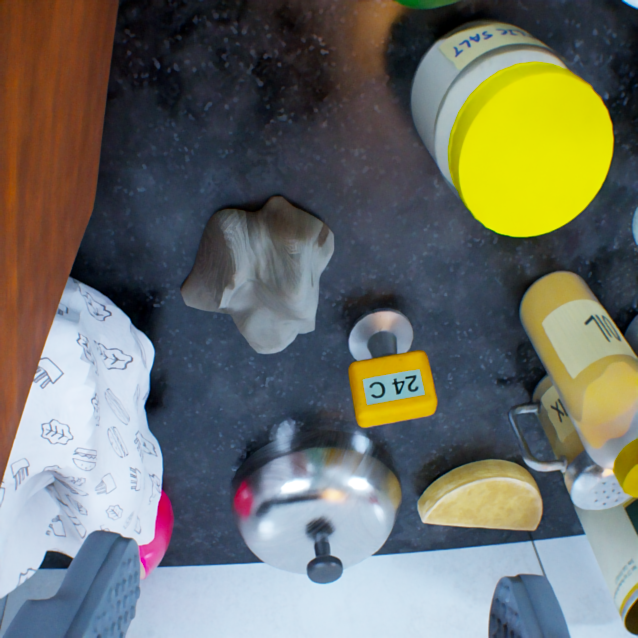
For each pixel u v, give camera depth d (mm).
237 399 541
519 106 294
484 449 612
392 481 588
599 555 607
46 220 259
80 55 261
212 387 530
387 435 586
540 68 289
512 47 320
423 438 593
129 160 400
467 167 313
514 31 331
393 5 353
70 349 351
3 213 188
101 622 112
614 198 448
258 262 421
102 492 408
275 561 605
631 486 374
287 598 670
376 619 654
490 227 337
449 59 335
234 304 448
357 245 457
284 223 428
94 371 369
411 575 694
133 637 627
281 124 396
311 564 557
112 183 409
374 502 569
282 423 564
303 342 509
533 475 646
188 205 425
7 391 233
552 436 530
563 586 683
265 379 530
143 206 422
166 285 464
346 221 444
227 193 423
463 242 463
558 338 443
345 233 450
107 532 133
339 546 587
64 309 369
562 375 435
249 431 566
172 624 641
